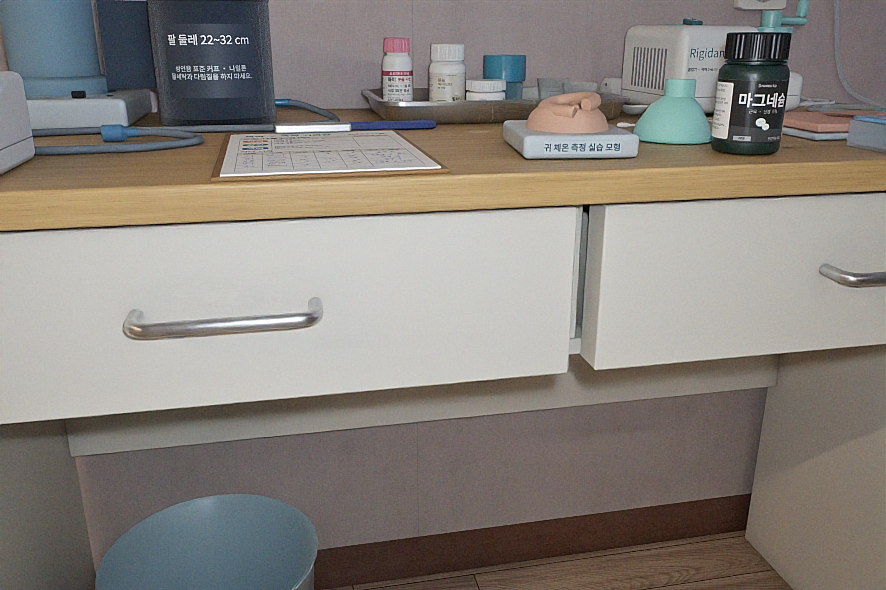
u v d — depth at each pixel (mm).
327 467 1137
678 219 580
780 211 597
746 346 631
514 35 992
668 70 860
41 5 764
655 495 1283
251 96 777
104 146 610
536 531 1254
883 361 987
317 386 562
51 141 679
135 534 902
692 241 589
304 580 834
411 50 971
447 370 580
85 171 533
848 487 1066
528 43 999
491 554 1250
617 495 1267
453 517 1213
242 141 650
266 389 555
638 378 1154
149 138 699
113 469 1068
